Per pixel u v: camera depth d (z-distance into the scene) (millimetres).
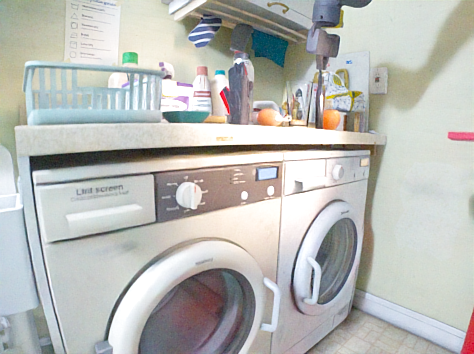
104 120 458
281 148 1002
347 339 1169
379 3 1106
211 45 1266
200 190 577
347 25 1247
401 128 1137
